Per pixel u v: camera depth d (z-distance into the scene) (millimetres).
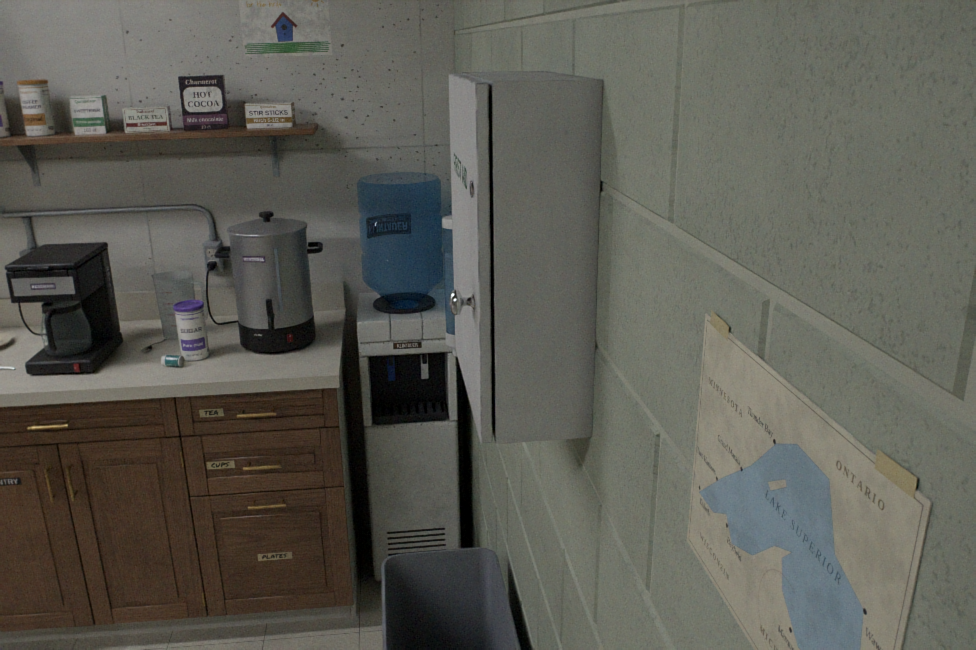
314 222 2843
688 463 759
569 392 1082
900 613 432
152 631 2672
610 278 977
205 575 2545
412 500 2813
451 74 1243
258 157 2751
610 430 1013
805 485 530
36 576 2477
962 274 375
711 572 700
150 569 2517
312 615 2726
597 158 988
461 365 1322
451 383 2694
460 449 3187
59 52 2571
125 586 2525
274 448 2440
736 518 642
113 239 2775
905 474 423
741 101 598
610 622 1059
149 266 2819
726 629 676
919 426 412
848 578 483
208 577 2549
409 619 2059
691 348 726
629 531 951
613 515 1019
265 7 2605
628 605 970
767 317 584
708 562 706
